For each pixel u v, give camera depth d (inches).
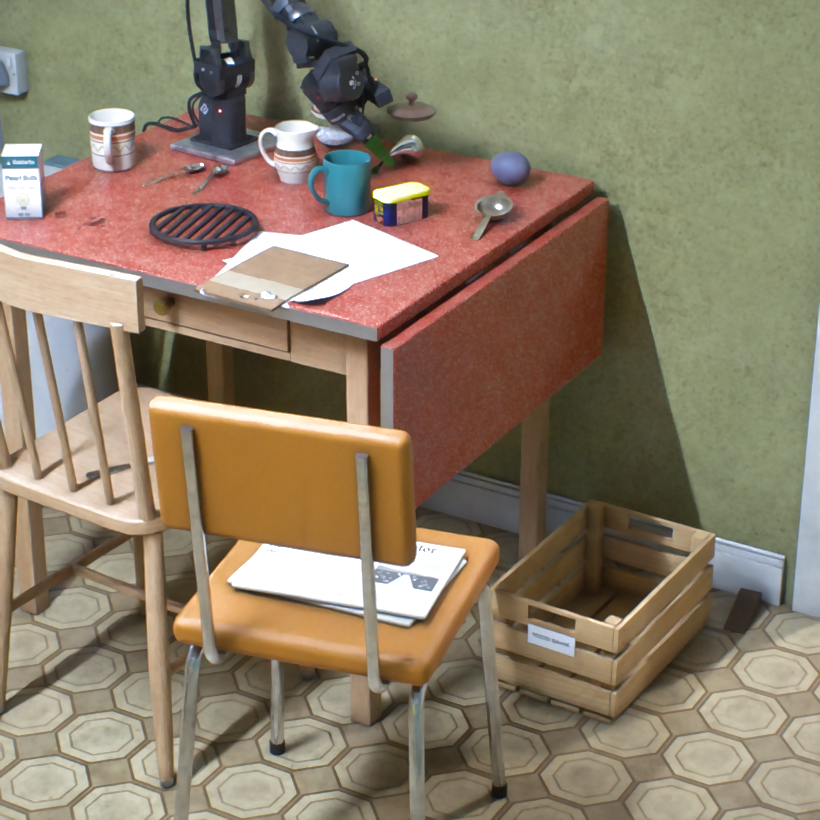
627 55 145.08
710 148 144.56
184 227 137.88
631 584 154.17
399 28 153.39
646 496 157.76
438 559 122.01
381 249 136.37
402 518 107.64
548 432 155.94
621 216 149.99
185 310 135.54
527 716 141.90
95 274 119.92
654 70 144.49
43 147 174.77
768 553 153.97
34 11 169.87
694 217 147.13
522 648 142.48
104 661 147.70
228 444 108.56
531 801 133.43
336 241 137.47
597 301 150.63
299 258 134.45
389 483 106.68
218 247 136.66
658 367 153.09
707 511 155.56
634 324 152.75
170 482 111.07
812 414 147.47
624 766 136.84
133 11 164.89
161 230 139.32
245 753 137.92
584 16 145.62
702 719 141.68
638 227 149.63
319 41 143.34
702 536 148.59
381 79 155.79
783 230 144.11
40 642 149.87
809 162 141.31
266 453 108.10
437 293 131.18
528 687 143.46
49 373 126.52
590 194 148.35
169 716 132.71
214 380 168.51
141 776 135.60
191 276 132.24
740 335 148.76
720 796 134.00
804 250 143.88
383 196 139.61
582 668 140.35
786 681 145.87
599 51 146.04
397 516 107.61
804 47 138.49
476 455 138.52
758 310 147.32
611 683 139.52
